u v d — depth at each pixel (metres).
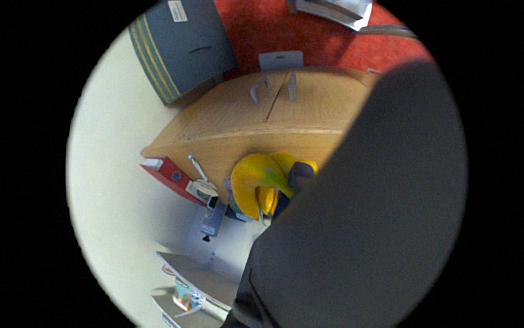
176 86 0.304
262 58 0.586
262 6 0.236
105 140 0.148
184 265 0.353
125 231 0.222
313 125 0.127
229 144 0.172
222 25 0.352
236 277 0.416
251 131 0.146
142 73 0.211
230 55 0.544
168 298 0.237
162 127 0.421
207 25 0.265
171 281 0.368
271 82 0.339
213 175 0.284
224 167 0.235
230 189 0.253
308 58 0.537
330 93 0.210
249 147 0.169
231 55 0.553
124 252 0.178
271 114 0.193
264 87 0.313
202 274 0.351
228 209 0.493
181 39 0.205
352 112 0.155
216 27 0.325
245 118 0.206
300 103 0.198
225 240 0.539
